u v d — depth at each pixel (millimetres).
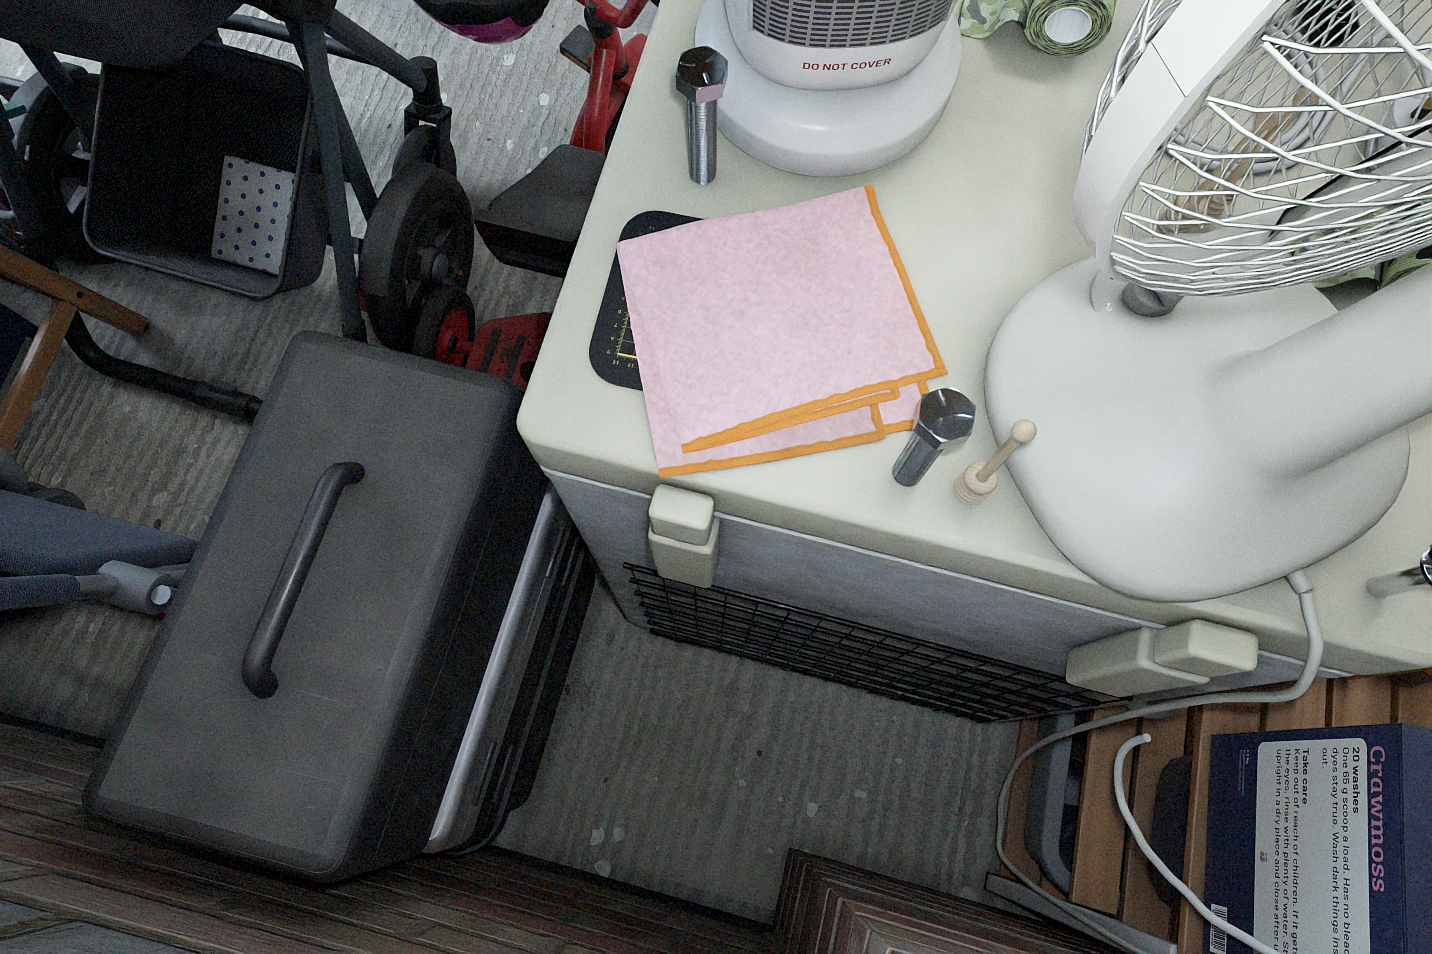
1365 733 631
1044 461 536
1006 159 641
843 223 619
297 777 648
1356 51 190
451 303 1385
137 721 660
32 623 1391
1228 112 652
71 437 1480
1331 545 525
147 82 1331
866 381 582
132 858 738
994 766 1329
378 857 696
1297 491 506
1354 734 642
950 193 632
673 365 584
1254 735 755
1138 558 517
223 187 1402
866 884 1005
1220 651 552
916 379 587
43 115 1329
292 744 655
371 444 724
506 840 1297
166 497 1450
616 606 1398
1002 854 1153
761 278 604
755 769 1326
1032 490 542
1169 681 626
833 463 572
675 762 1329
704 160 607
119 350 1527
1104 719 824
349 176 1256
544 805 1311
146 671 674
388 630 680
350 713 662
